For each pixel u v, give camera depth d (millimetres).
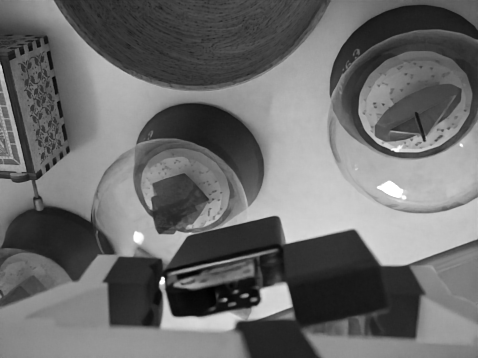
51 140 302
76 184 333
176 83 238
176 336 81
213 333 83
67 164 328
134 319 120
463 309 108
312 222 316
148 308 120
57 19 290
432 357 77
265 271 129
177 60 251
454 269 1007
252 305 117
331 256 109
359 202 306
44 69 293
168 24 259
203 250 143
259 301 117
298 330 80
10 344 79
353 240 117
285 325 83
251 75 230
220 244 145
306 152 298
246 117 295
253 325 83
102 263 127
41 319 100
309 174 304
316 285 101
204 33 258
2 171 292
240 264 127
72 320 111
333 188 305
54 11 288
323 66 277
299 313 102
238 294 126
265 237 140
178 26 259
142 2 258
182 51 254
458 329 106
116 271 123
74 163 327
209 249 142
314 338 82
